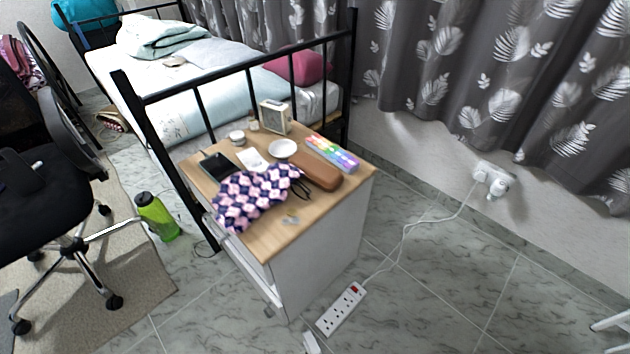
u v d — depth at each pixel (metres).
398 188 1.416
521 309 0.937
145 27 1.706
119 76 0.562
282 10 1.362
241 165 0.718
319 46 1.279
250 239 0.545
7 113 0.802
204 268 1.093
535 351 0.832
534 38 0.668
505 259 1.091
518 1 0.649
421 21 0.891
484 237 1.176
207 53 1.422
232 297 1.003
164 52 1.628
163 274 1.063
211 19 1.958
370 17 1.003
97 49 1.855
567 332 0.868
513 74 0.754
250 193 0.590
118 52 1.770
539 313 0.922
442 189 1.280
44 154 0.851
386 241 1.177
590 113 0.685
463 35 0.838
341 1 1.130
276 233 0.555
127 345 0.871
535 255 1.066
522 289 0.992
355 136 1.561
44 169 0.792
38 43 1.767
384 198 1.366
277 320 0.940
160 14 2.210
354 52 1.125
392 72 1.019
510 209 1.060
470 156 1.079
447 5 0.790
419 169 1.326
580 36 0.628
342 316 0.914
